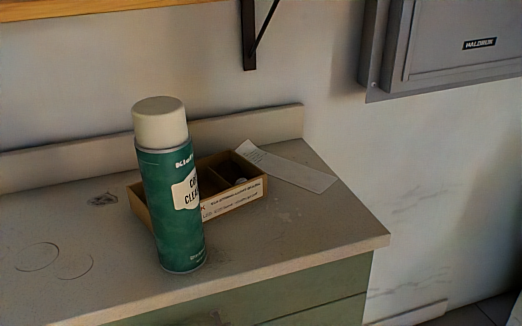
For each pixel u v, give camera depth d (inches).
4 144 31.32
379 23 32.24
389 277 55.75
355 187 45.17
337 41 35.58
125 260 26.46
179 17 30.59
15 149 31.77
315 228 28.54
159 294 24.33
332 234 28.04
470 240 57.26
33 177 32.16
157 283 24.93
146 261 26.37
